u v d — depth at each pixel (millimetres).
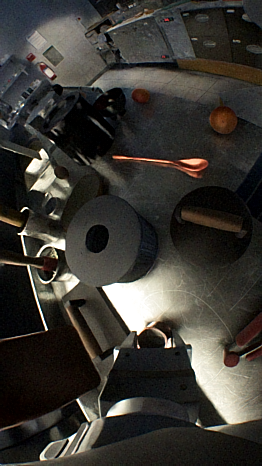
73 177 510
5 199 572
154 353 130
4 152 890
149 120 401
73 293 338
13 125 1166
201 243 224
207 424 85
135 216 223
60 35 2048
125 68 2482
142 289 266
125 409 58
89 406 172
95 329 274
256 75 822
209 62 1162
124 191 369
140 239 207
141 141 391
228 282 186
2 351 63
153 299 247
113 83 2469
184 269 236
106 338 253
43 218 410
